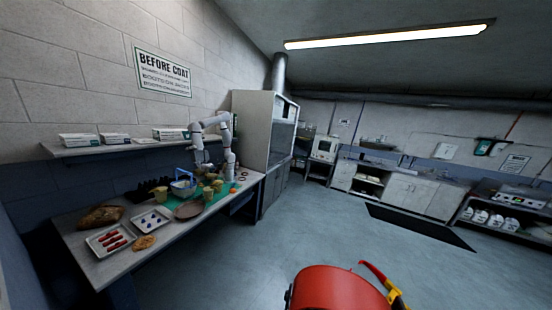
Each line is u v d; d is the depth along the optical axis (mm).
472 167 2753
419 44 1504
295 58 2243
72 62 718
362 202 3039
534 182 2465
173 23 1066
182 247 1514
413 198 2754
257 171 1868
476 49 1456
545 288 1638
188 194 1077
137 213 877
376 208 2857
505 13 1037
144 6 905
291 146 2751
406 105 2969
